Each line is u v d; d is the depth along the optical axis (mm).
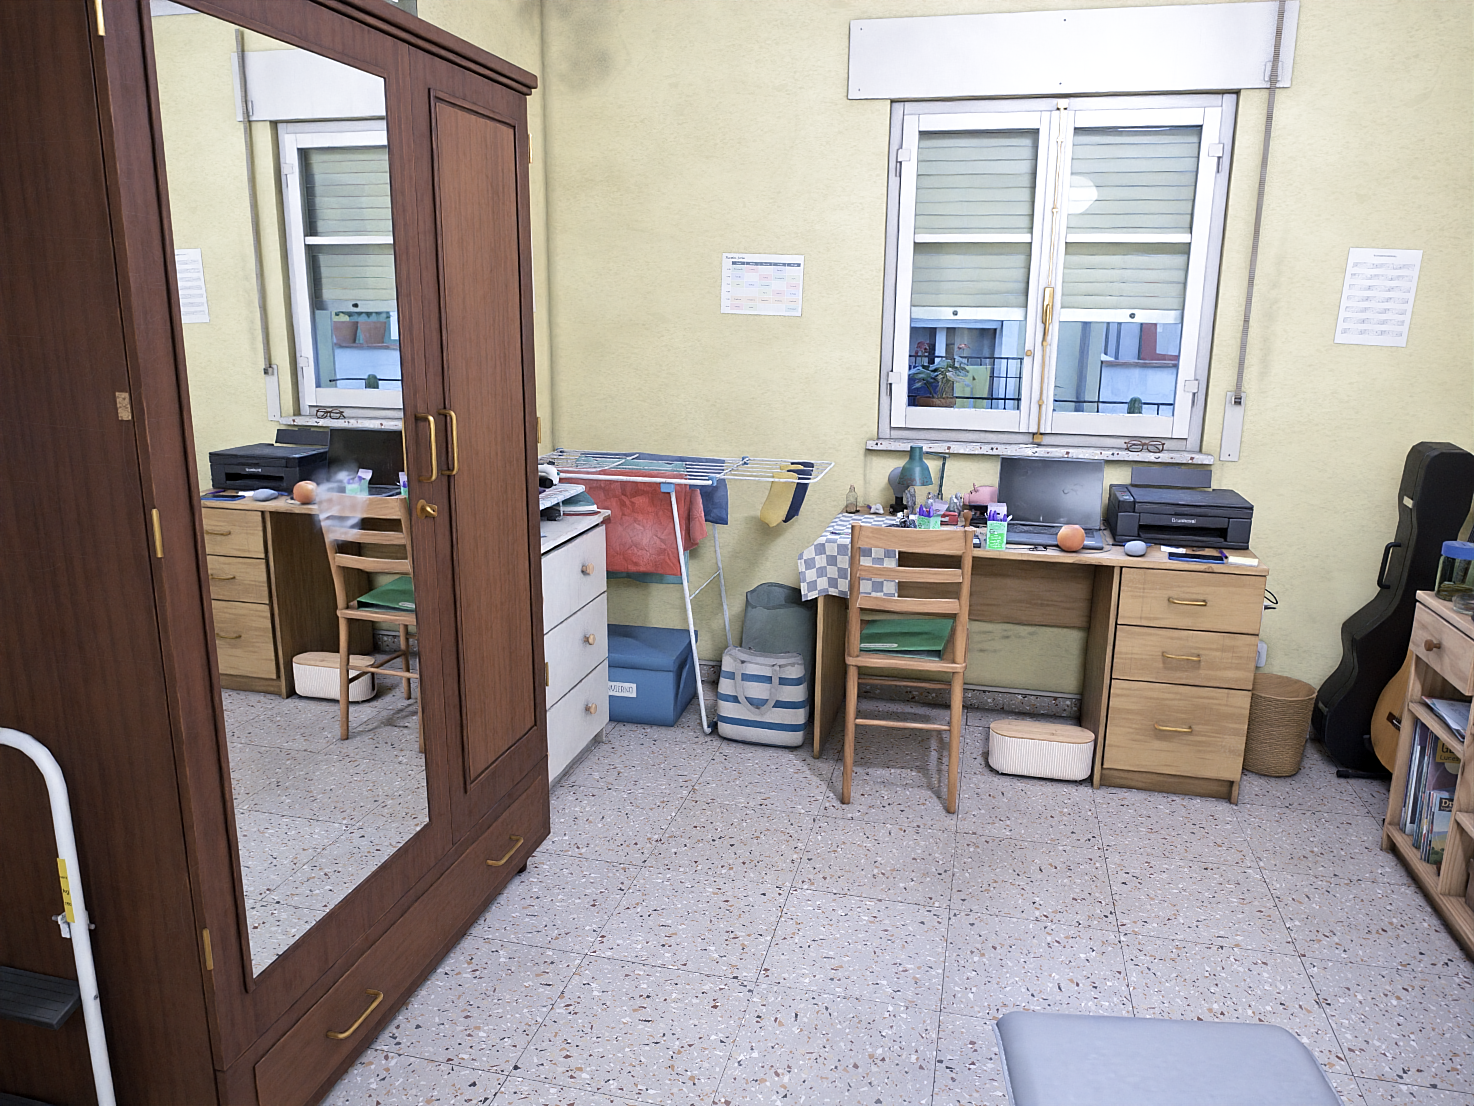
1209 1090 1168
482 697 2313
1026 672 3827
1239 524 3167
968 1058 2073
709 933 2478
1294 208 3298
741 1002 2234
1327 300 3333
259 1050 1646
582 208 3837
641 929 2490
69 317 1337
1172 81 3290
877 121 3533
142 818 1494
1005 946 2439
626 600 4140
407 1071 2019
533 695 2589
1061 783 3280
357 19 1715
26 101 1284
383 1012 1992
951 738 3053
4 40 1272
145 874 1517
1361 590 3497
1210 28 3233
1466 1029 2163
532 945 2423
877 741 3582
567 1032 2134
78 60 1254
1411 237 3239
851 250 3646
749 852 2848
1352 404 3381
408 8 2193
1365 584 3490
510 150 2274
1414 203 3217
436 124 1978
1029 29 3353
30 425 1389
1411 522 3141
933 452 3732
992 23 3374
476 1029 2139
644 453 3847
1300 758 3344
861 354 3716
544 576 2939
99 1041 1525
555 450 4071
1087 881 2720
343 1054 1869
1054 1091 1168
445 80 2002
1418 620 2715
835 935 2476
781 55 3559
